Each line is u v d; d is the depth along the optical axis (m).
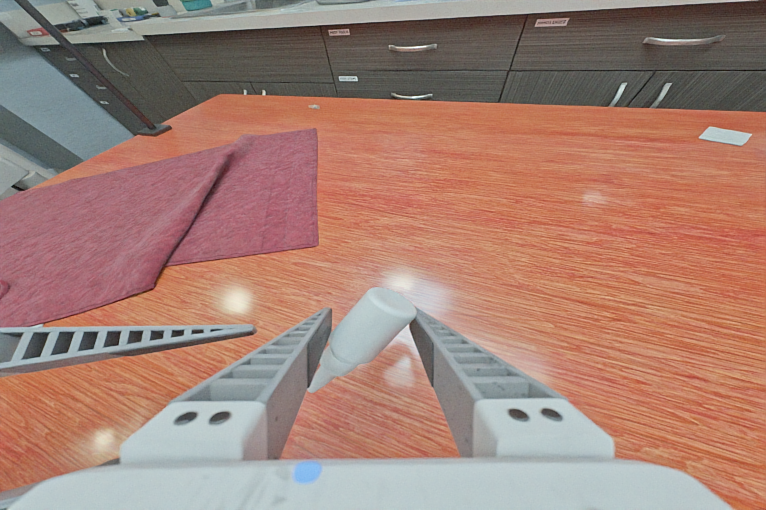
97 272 0.364
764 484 0.179
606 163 0.426
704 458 0.190
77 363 0.134
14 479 0.220
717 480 0.182
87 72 1.295
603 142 0.466
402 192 0.425
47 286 0.356
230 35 0.786
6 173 0.963
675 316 0.258
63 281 0.359
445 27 0.615
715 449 0.193
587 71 0.612
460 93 0.740
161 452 0.051
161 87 1.238
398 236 0.362
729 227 0.321
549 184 0.405
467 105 0.619
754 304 0.258
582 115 0.537
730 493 0.178
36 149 1.631
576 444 0.053
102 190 0.509
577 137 0.485
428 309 0.287
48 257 0.395
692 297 0.269
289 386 0.082
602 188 0.388
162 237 0.375
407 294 0.301
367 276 0.323
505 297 0.288
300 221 0.396
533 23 0.564
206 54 0.868
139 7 1.229
